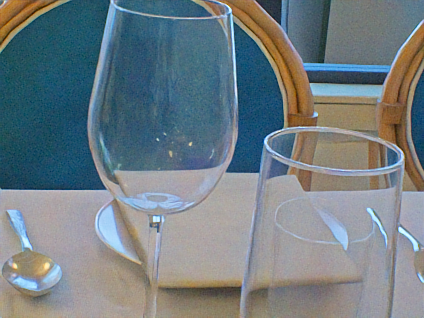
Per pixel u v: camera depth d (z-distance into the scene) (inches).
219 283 30.63
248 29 51.39
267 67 51.74
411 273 34.54
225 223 34.32
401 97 55.51
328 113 116.99
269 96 51.88
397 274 34.39
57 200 37.40
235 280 30.79
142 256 31.73
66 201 37.38
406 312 32.02
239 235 33.55
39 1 49.24
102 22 49.62
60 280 32.21
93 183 50.41
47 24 49.33
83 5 49.55
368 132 119.05
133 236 32.98
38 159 49.80
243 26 51.27
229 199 36.23
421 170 56.18
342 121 117.38
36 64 49.28
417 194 40.46
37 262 32.40
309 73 120.06
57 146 49.83
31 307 30.53
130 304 31.16
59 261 33.38
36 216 36.31
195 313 30.96
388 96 55.26
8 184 50.04
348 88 119.33
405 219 38.54
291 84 52.19
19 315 30.05
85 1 49.57
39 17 49.32
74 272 32.77
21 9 49.11
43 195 37.65
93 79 49.70
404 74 55.31
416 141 55.89
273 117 52.09
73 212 36.76
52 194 37.79
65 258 33.60
